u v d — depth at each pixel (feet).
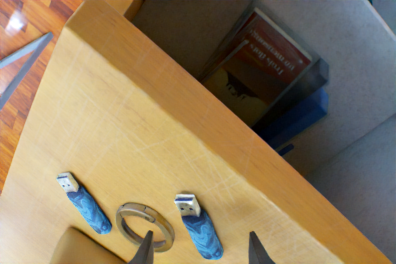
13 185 1.016
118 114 0.698
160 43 2.212
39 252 1.260
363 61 1.868
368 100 1.996
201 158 0.701
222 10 1.963
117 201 0.878
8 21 5.050
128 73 0.645
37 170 0.917
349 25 1.779
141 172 0.782
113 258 1.039
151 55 0.688
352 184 2.032
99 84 0.667
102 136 0.751
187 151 0.701
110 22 0.665
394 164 1.806
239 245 0.835
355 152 2.147
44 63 5.347
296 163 2.450
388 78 1.871
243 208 0.752
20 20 4.971
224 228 0.812
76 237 1.015
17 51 5.297
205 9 1.990
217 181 0.726
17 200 1.066
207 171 0.718
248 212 0.755
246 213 0.758
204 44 2.126
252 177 0.712
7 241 1.323
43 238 1.168
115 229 0.963
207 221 0.782
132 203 0.856
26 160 0.907
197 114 0.696
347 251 0.789
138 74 0.656
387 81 1.884
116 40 0.657
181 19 2.072
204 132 0.689
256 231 0.785
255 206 0.737
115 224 0.947
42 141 0.832
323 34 1.859
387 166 1.847
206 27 2.056
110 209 0.910
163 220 0.850
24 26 5.019
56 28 4.872
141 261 0.651
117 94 0.668
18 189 1.020
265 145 0.764
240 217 0.772
